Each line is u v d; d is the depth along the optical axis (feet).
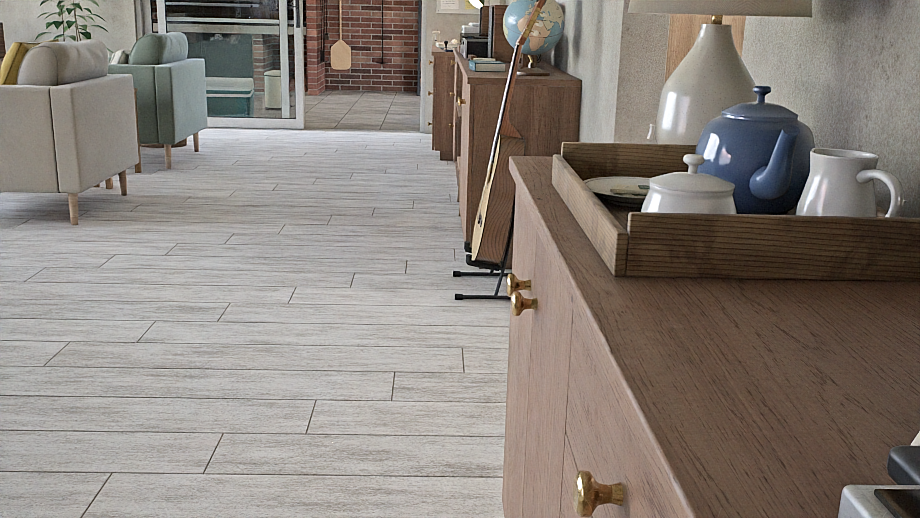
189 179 17.919
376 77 37.440
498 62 12.830
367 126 26.572
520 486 4.412
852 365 2.076
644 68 9.337
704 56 4.284
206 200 16.053
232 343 9.339
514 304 3.828
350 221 14.772
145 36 18.411
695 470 1.578
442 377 8.621
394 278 11.731
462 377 8.633
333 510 6.297
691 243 2.696
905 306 2.515
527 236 4.305
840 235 2.700
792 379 1.986
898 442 1.703
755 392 1.912
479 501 6.462
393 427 7.565
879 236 2.703
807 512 1.453
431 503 6.419
